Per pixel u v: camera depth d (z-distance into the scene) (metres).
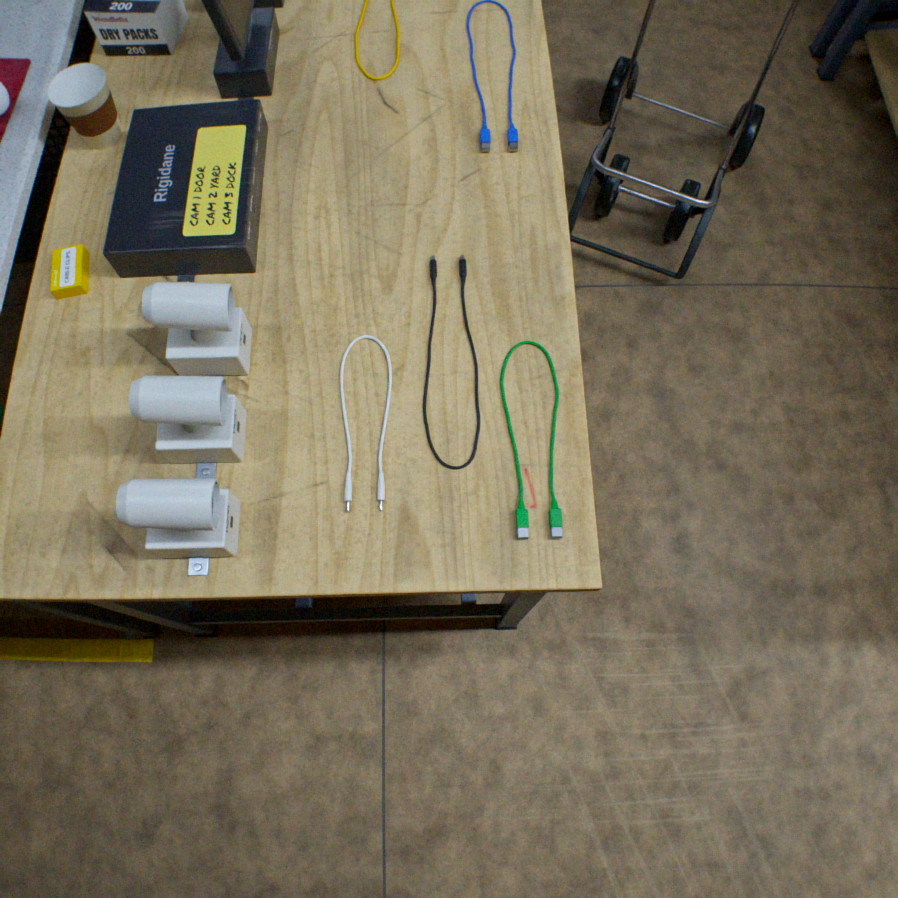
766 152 1.981
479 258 0.981
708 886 1.404
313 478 0.883
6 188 0.980
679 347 1.784
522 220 1.000
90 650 1.557
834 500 1.660
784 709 1.515
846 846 1.421
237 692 1.532
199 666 1.549
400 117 1.058
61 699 1.525
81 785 1.469
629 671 1.543
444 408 0.912
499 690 1.532
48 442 0.899
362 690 1.533
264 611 1.417
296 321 0.951
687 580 1.603
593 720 1.512
